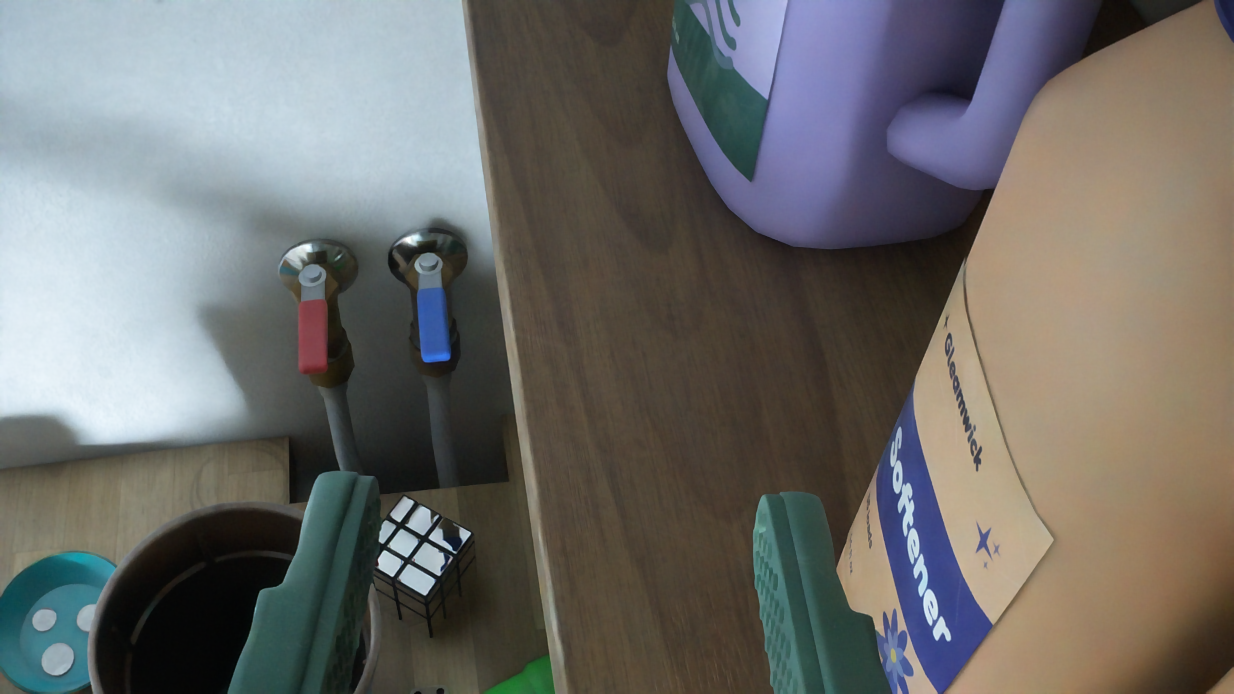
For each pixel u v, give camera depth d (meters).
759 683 0.341
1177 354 0.167
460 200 0.696
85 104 0.580
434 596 0.746
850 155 0.388
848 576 0.326
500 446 0.919
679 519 0.368
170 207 0.656
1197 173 0.162
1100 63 0.189
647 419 0.387
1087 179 0.183
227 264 0.705
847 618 0.188
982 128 0.325
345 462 0.830
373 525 0.213
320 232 0.697
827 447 0.386
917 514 0.267
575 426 0.384
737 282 0.423
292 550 0.666
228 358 0.778
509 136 0.457
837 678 0.176
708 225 0.437
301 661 0.172
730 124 0.407
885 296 0.425
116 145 0.608
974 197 0.427
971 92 0.372
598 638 0.345
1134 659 0.224
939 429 0.252
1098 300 0.180
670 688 0.338
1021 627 0.228
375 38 0.585
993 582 0.230
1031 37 0.292
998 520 0.223
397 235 0.712
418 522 0.761
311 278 0.672
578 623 0.347
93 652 0.588
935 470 0.255
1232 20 0.152
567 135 0.460
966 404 0.235
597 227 0.433
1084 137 0.185
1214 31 0.160
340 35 0.579
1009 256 0.211
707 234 0.435
